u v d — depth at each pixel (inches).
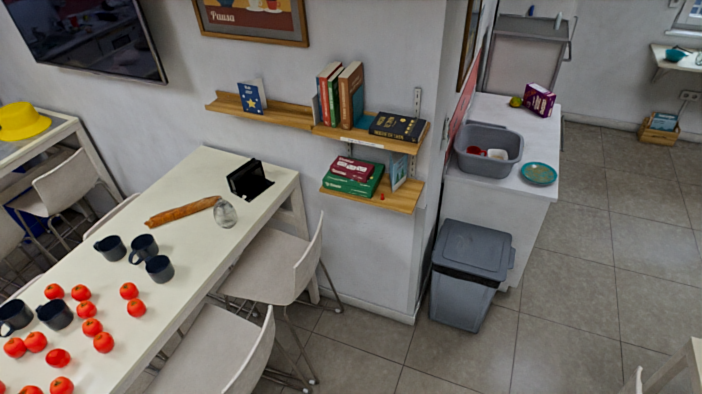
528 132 98.92
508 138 90.09
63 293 56.67
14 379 48.32
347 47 58.53
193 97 77.79
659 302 101.27
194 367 64.72
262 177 75.97
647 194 131.38
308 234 88.95
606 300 102.48
